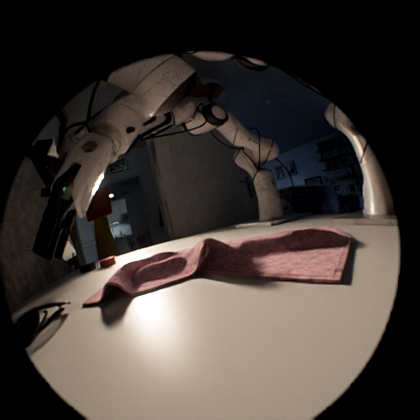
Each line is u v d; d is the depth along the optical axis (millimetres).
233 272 235
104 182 3205
